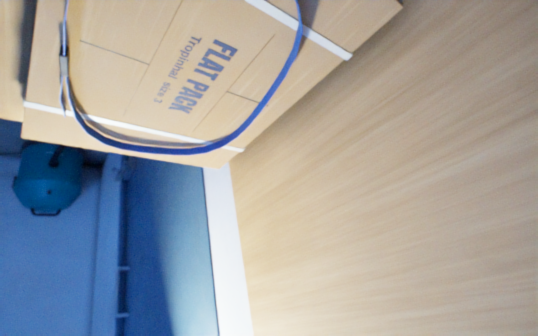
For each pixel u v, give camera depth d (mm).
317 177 469
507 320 264
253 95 445
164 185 1162
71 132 447
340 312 403
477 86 306
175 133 495
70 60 336
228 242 681
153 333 1051
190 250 895
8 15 335
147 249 1230
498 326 268
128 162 1580
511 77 284
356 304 385
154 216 1212
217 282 697
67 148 1885
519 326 257
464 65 319
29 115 400
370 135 401
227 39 348
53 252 1921
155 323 1048
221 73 394
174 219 1031
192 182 948
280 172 544
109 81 373
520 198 267
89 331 1843
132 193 1553
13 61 387
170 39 335
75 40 316
